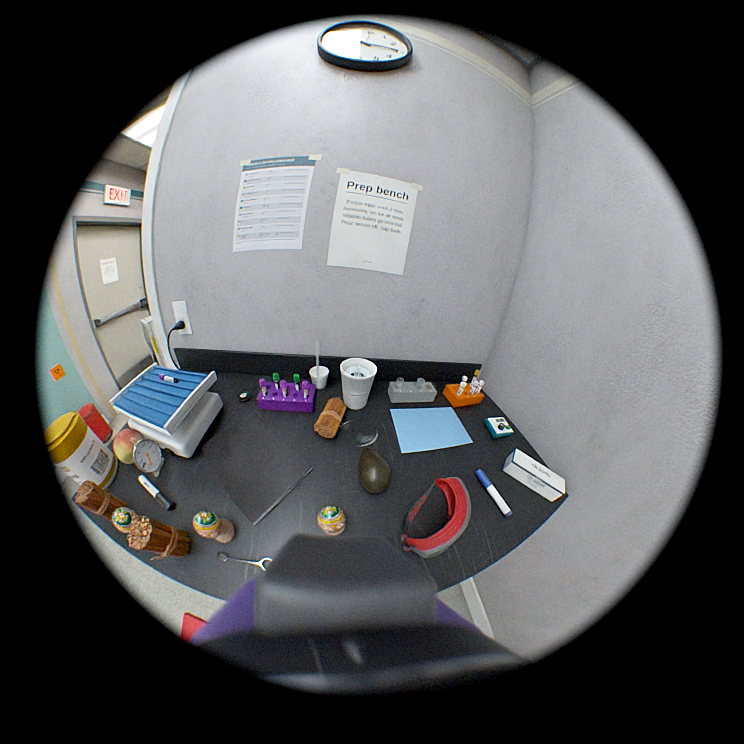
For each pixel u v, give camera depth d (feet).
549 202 0.925
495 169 0.967
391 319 1.726
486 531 0.650
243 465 0.816
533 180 0.975
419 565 0.508
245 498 0.640
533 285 1.461
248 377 1.638
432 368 2.087
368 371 1.553
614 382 0.611
